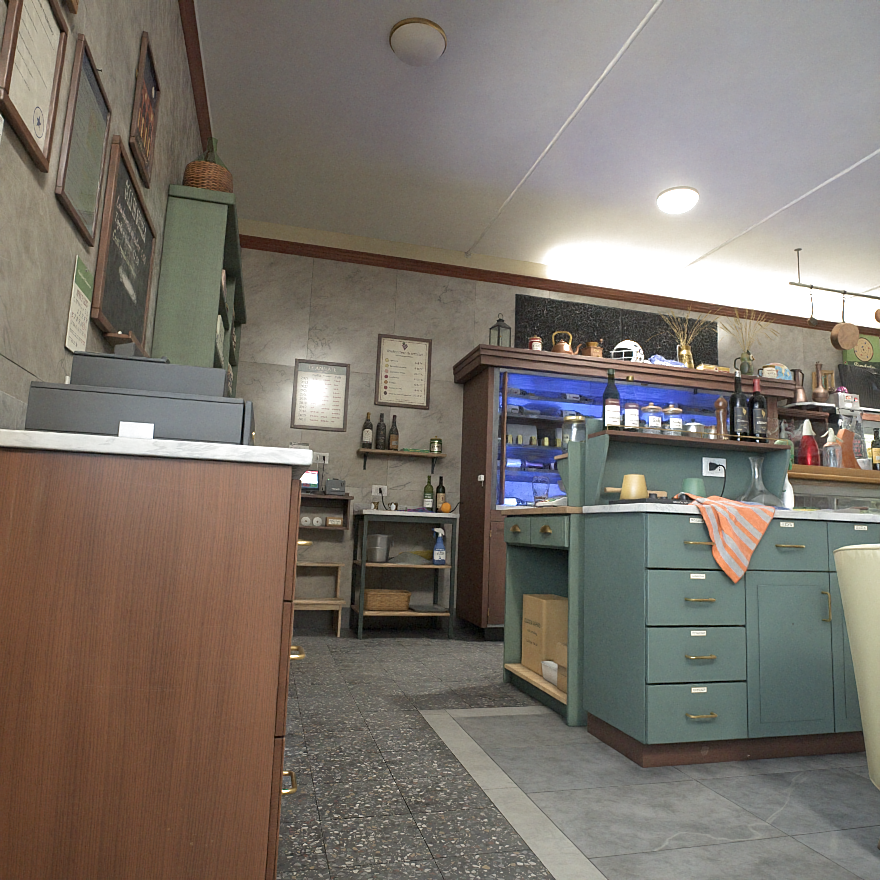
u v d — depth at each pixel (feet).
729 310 20.474
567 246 18.259
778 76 11.451
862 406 20.502
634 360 17.018
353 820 5.638
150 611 3.623
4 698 3.387
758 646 7.530
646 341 18.864
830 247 18.033
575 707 8.706
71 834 3.390
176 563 3.689
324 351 17.014
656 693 7.117
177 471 3.751
